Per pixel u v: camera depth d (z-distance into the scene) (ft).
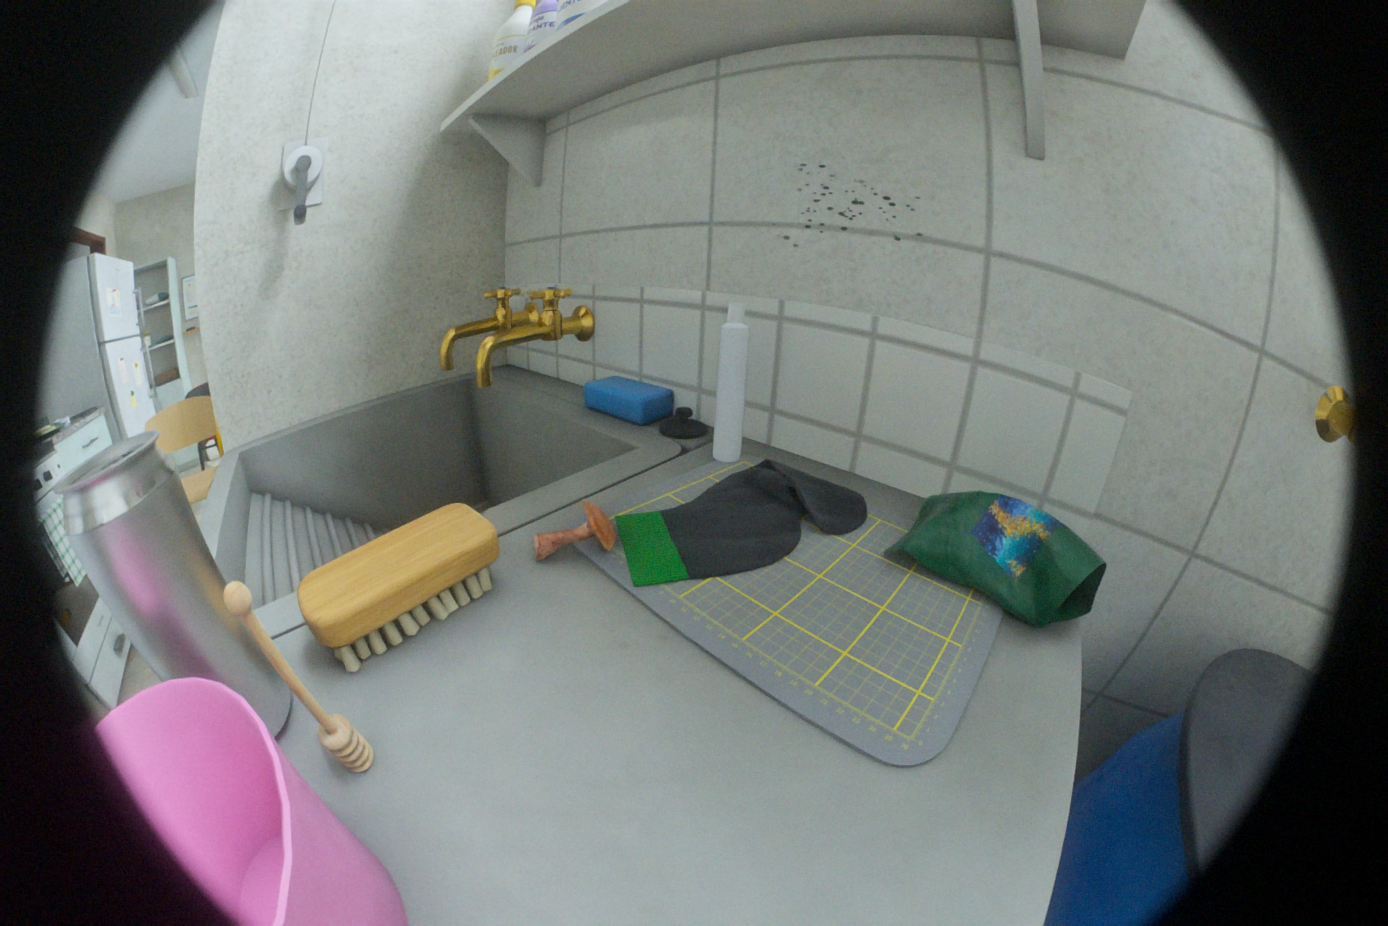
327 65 0.979
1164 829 0.209
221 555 0.738
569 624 0.781
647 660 0.717
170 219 3.810
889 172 1.041
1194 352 0.571
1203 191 0.387
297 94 0.946
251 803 0.199
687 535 1.053
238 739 0.206
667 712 0.615
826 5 0.722
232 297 1.155
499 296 2.142
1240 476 0.502
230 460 1.216
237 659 0.322
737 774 0.509
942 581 0.895
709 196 1.465
